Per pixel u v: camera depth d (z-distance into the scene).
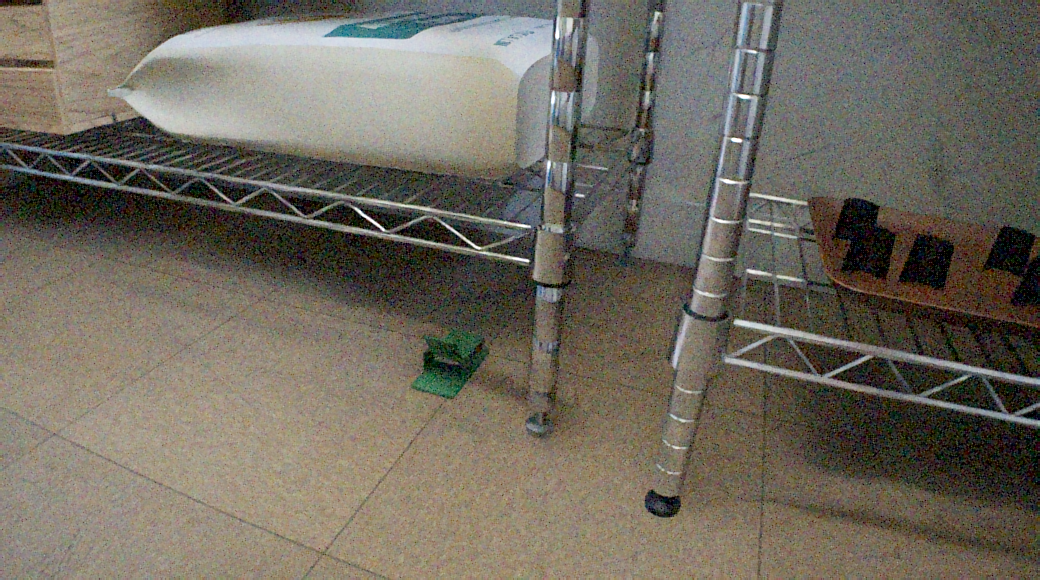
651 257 0.951
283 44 0.586
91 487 0.470
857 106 0.776
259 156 0.647
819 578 0.432
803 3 0.748
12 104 0.732
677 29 0.815
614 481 0.523
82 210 1.039
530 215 0.990
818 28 0.754
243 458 0.520
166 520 0.449
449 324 0.749
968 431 0.594
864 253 0.482
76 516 0.441
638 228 0.906
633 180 0.872
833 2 0.735
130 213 1.033
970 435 0.588
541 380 0.541
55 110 0.706
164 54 0.632
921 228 0.587
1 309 0.713
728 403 0.630
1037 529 0.469
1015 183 0.740
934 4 0.694
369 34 0.575
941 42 0.708
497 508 0.490
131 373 0.617
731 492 0.514
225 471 0.504
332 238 0.969
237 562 0.422
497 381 0.648
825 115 0.795
